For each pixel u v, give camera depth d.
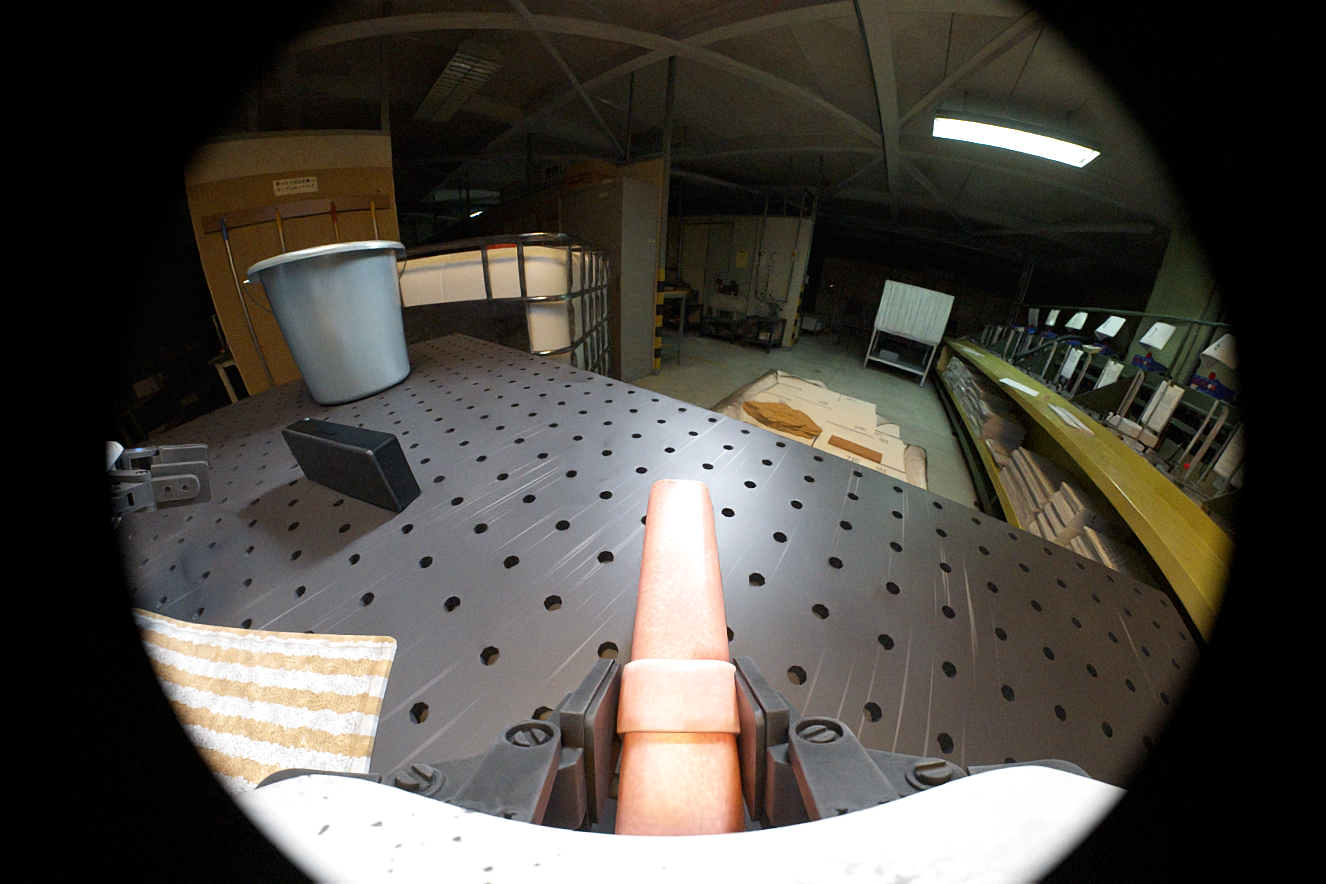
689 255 5.123
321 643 0.118
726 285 4.676
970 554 0.228
